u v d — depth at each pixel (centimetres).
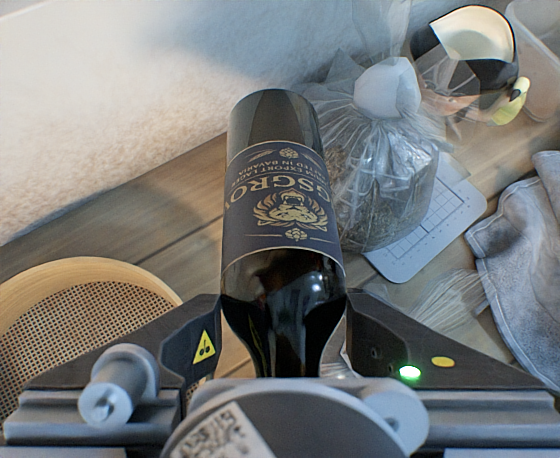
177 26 31.8
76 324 37.9
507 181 45.7
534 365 38.2
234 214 20.8
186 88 37.5
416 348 14.5
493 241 42.6
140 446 11.1
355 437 8.1
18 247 40.5
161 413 11.5
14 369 36.3
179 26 31.9
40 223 40.9
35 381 12.5
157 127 39.4
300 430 7.9
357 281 40.9
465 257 42.4
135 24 29.7
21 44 26.4
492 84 40.6
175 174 44.1
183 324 16.5
